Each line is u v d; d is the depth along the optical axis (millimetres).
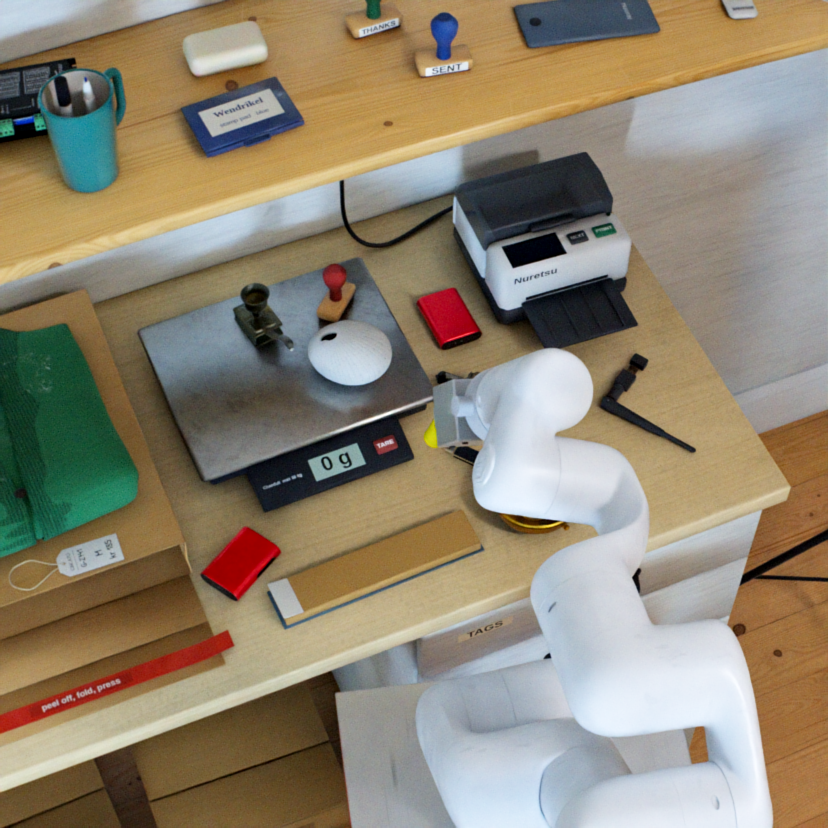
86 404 1879
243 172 1669
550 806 1423
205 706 1816
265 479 1951
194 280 2137
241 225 2123
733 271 2730
